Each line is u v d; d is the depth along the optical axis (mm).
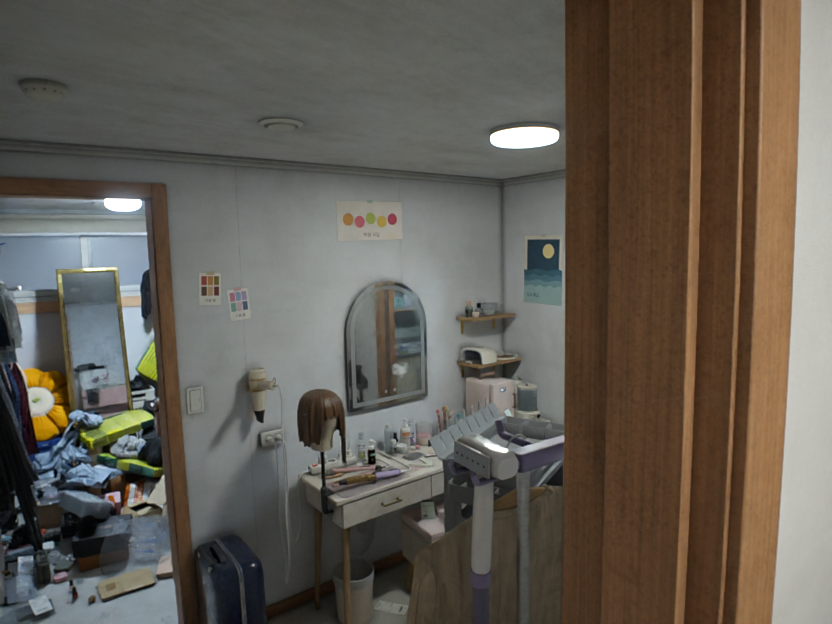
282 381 2746
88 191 2167
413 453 3034
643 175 339
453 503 2164
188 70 1320
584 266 393
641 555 361
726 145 310
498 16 1059
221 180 2495
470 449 833
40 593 2991
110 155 2203
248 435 2657
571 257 402
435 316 3322
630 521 366
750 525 328
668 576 347
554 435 2489
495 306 3628
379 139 2205
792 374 384
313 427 2400
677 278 327
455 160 2761
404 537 2954
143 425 4429
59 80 1353
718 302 321
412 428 3273
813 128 379
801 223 375
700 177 323
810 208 384
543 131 1974
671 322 333
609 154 357
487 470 802
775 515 353
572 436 414
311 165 2729
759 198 303
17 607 2865
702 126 320
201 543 2550
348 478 2562
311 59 1274
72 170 2137
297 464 2828
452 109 1761
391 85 1491
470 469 836
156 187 2320
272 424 2729
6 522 3674
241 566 2313
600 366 389
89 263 4923
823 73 385
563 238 3232
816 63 375
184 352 2448
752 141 302
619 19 342
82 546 3210
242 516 2664
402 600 2909
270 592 2781
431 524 2819
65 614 2810
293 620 2760
